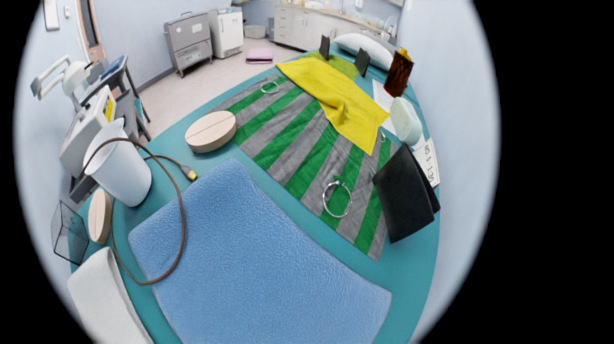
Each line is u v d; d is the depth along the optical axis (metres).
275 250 0.128
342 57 0.621
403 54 0.296
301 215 0.171
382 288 0.069
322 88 0.363
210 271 0.112
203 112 0.320
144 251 0.104
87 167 0.098
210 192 0.162
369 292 0.072
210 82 1.888
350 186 0.189
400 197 0.119
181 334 0.050
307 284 0.099
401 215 0.109
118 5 0.942
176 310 0.071
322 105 0.322
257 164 0.228
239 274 0.112
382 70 0.577
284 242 0.134
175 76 2.184
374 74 0.521
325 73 0.451
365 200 0.169
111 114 0.397
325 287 0.093
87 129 0.232
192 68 2.337
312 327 0.063
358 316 0.054
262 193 0.181
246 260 0.122
